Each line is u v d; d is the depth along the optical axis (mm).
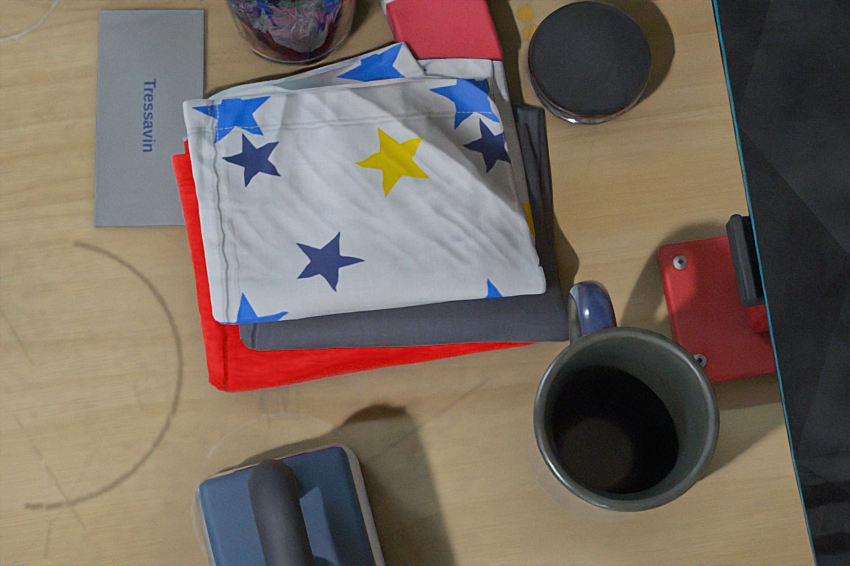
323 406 1000
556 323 990
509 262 984
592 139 1036
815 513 854
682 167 1034
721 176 1033
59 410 997
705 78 1046
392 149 995
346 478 947
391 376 1004
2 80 1039
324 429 997
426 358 993
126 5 1050
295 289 965
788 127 893
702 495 992
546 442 849
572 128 1038
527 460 995
